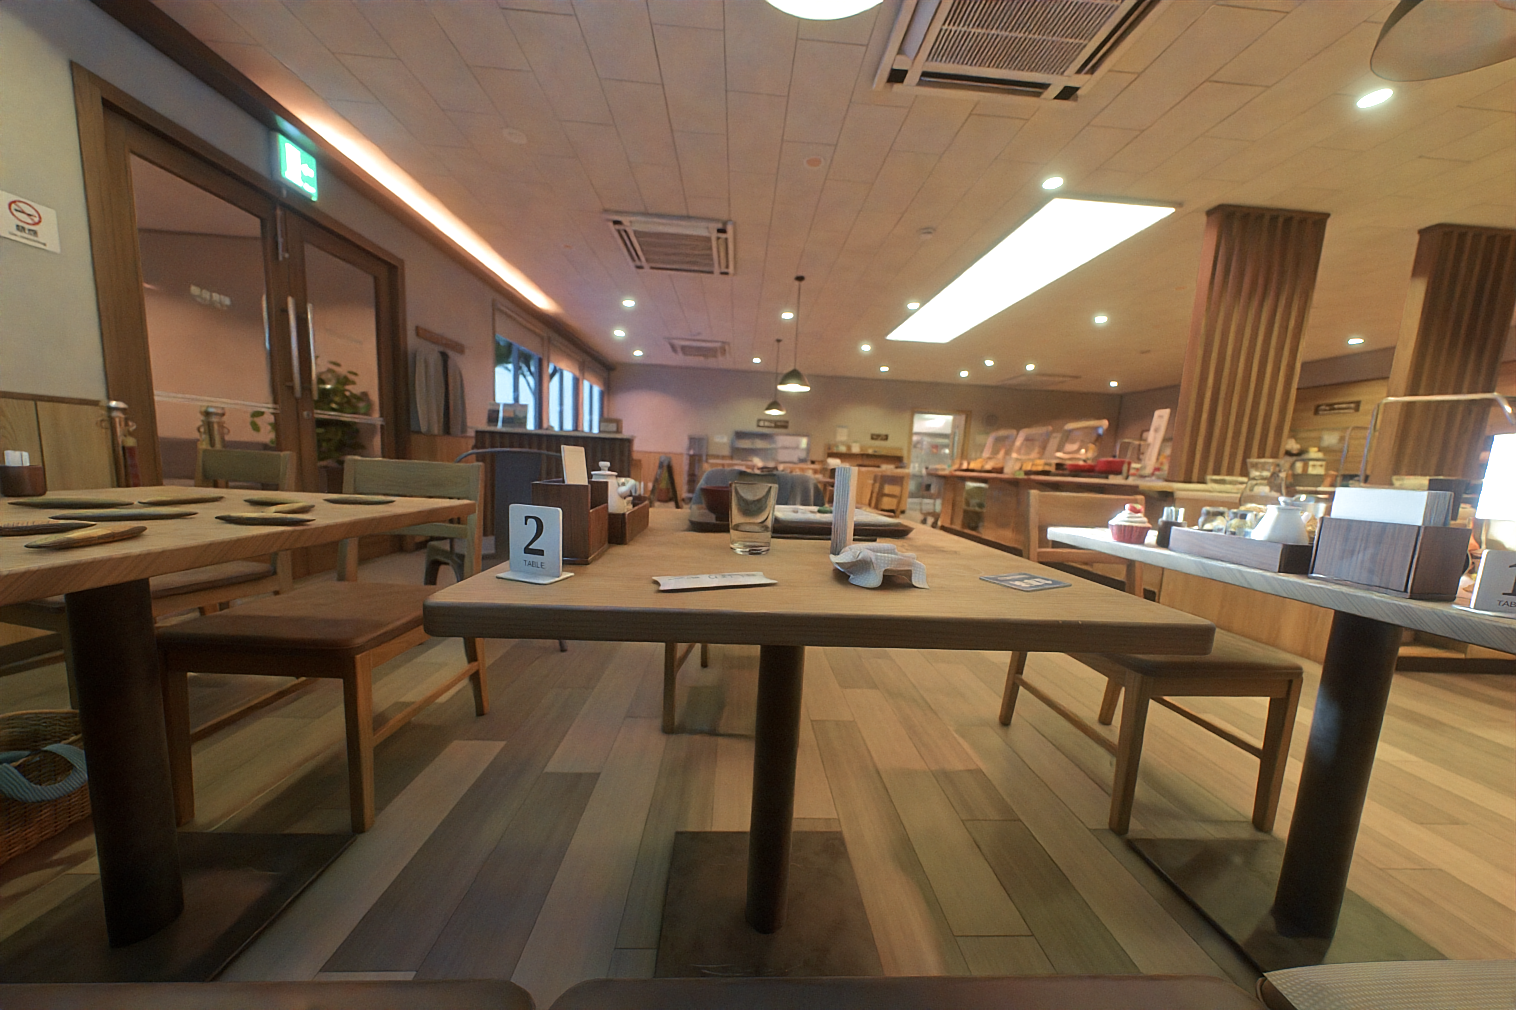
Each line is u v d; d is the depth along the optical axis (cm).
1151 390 846.9
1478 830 116.0
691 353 742.7
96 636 67.1
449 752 125.2
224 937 74.6
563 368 640.0
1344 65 186.4
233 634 92.2
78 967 69.4
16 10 154.2
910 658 203.9
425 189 311.8
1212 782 129.4
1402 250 324.5
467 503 102.1
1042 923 85.9
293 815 101.6
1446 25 77.1
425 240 355.5
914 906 87.9
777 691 74.5
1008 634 39.2
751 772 123.5
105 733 68.7
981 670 195.3
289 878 85.1
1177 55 185.9
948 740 143.0
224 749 121.7
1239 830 111.8
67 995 33.1
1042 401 905.8
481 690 140.6
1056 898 91.2
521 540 44.5
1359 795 80.7
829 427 891.7
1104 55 187.2
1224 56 185.2
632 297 502.9
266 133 235.5
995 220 313.3
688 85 213.5
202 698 144.6
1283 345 295.5
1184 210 290.6
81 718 68.2
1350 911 89.7
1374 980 35.5
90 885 81.9
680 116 233.1
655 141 252.6
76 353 171.8
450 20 187.2
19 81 155.6
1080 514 149.0
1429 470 310.0
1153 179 262.5
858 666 192.9
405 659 177.9
